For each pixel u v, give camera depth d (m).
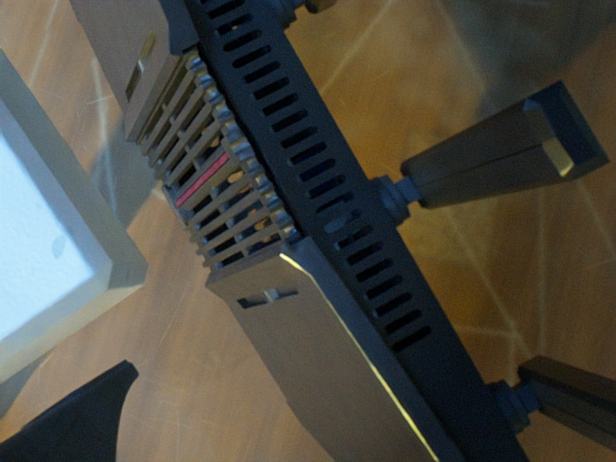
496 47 0.601
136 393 0.560
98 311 0.111
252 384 0.562
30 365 0.560
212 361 0.564
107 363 0.562
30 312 0.095
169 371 0.562
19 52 0.591
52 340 0.109
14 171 0.096
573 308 0.576
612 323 0.575
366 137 0.589
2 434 0.554
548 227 0.583
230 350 0.565
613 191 0.588
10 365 0.105
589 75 0.600
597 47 0.603
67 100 0.587
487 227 0.582
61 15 0.596
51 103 0.587
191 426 0.557
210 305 0.569
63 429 0.225
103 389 0.249
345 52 0.598
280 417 0.560
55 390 0.559
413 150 0.589
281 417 0.560
